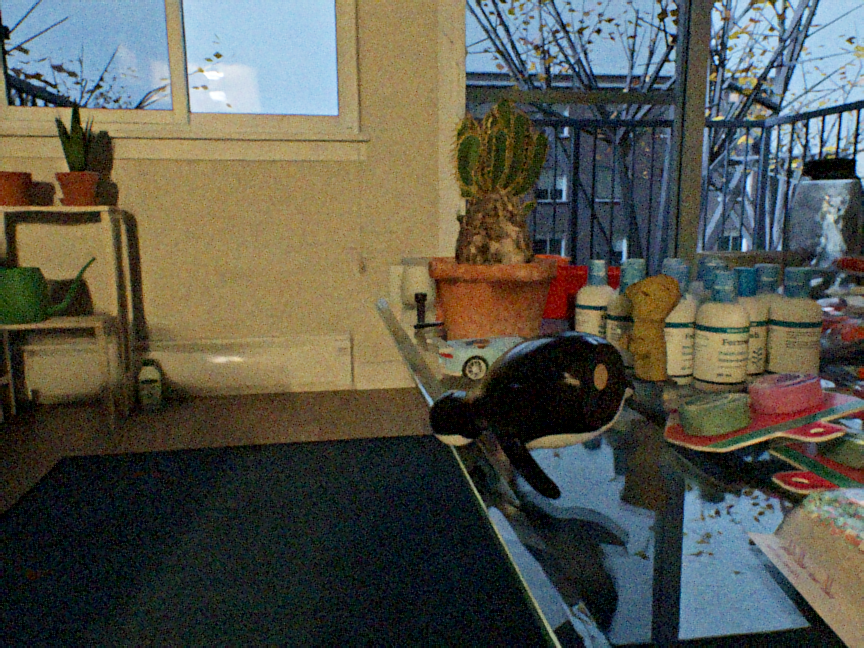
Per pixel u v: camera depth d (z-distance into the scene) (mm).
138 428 1897
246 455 1645
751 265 1293
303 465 1583
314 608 1023
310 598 1049
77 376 2102
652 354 570
